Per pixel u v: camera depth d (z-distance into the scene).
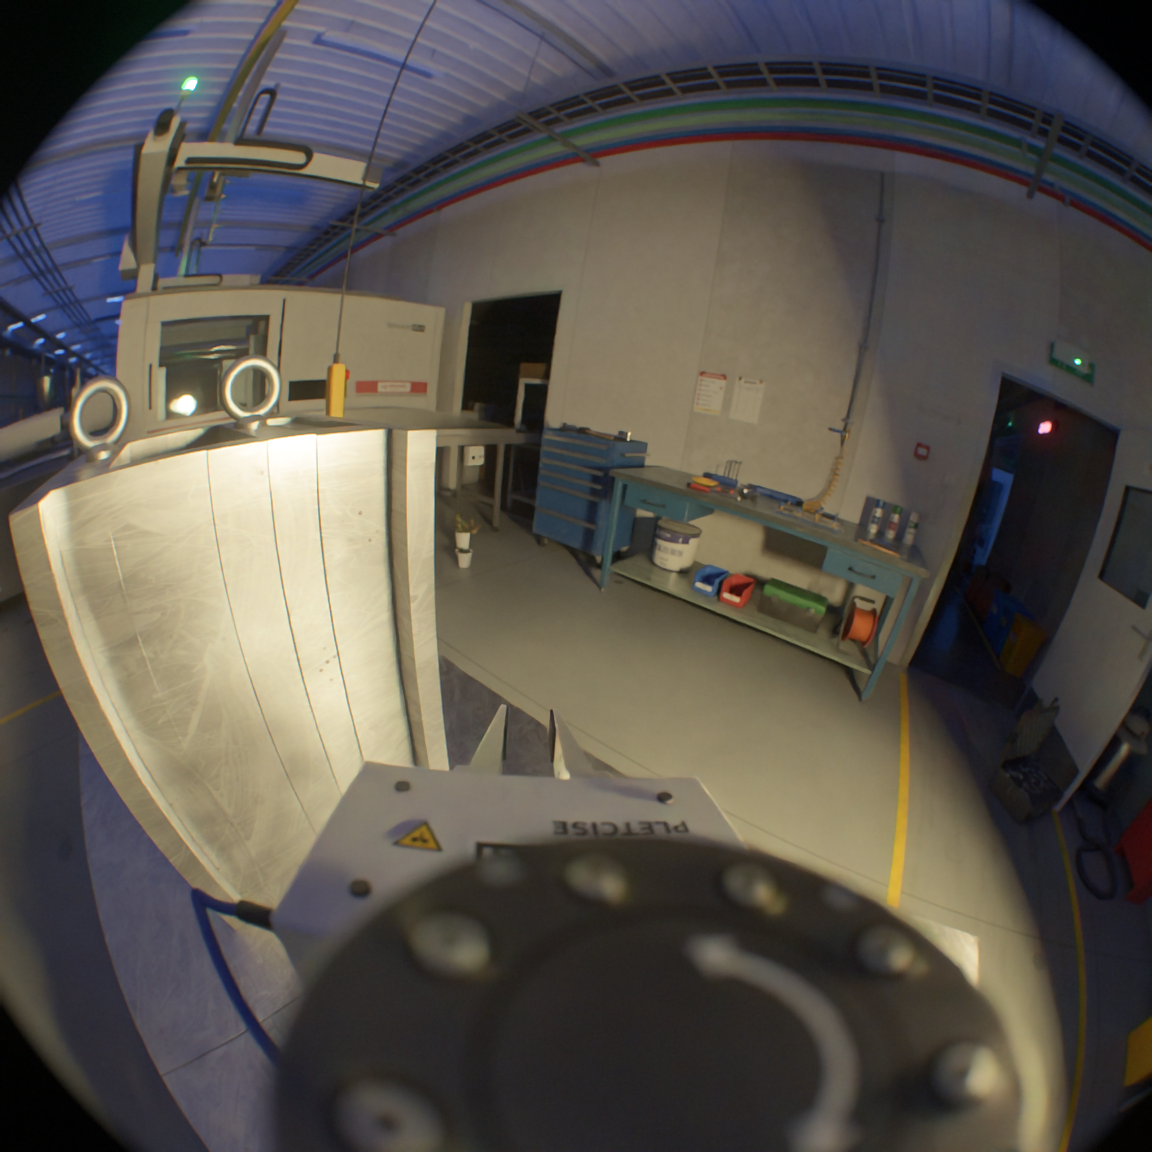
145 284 1.547
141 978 0.172
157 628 0.249
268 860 0.400
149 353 1.626
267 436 0.322
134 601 0.224
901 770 1.653
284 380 2.772
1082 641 1.531
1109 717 1.123
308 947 0.066
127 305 1.275
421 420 3.269
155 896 0.287
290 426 0.501
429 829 0.115
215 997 0.223
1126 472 1.210
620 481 2.614
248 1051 0.186
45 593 0.127
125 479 0.191
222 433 0.454
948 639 3.161
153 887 0.296
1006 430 4.534
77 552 0.164
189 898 0.318
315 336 2.822
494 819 0.127
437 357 3.984
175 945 0.248
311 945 0.066
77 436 0.201
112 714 0.202
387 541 0.453
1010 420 4.304
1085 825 1.142
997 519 9.401
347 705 0.472
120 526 0.198
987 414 1.822
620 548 3.423
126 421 0.256
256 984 0.270
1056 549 2.615
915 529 2.180
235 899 0.325
